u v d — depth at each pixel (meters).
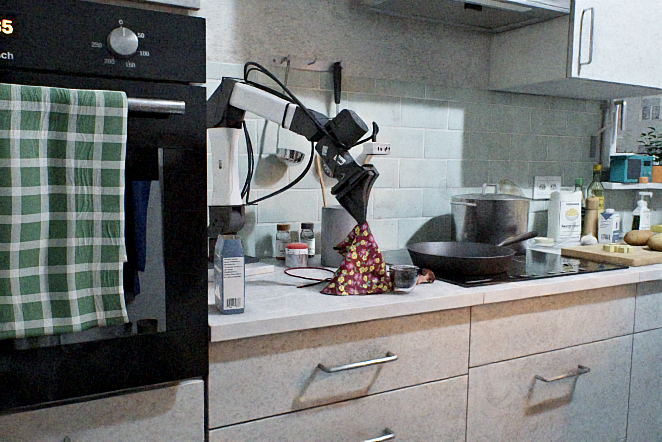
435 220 1.939
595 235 2.112
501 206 1.681
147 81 0.881
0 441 0.826
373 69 1.768
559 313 1.395
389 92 1.800
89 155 0.763
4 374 0.796
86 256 0.774
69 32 0.795
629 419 1.579
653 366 1.611
